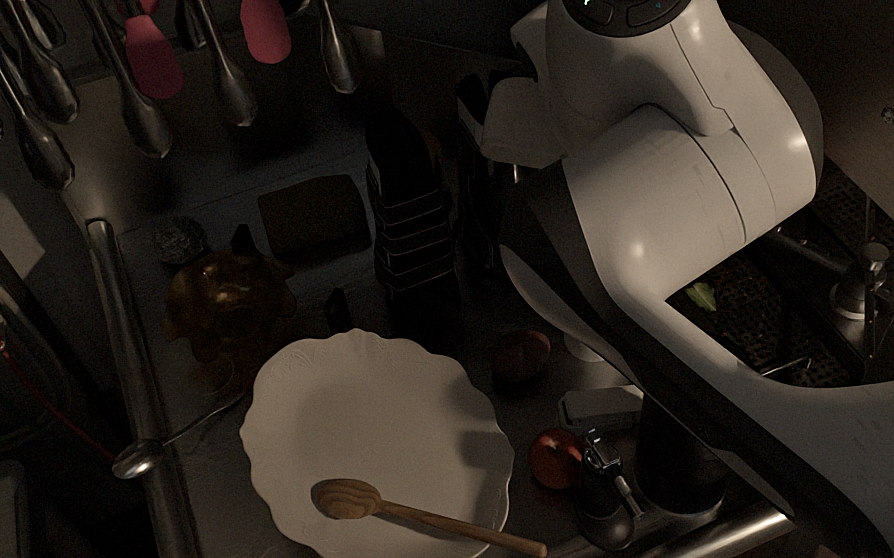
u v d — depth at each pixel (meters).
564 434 1.036
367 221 1.316
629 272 0.479
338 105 1.345
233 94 0.963
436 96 1.332
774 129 0.485
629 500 0.908
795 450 0.403
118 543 1.980
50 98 0.903
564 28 0.494
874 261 1.273
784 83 0.497
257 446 1.087
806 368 1.338
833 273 1.402
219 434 1.139
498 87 0.702
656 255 0.489
